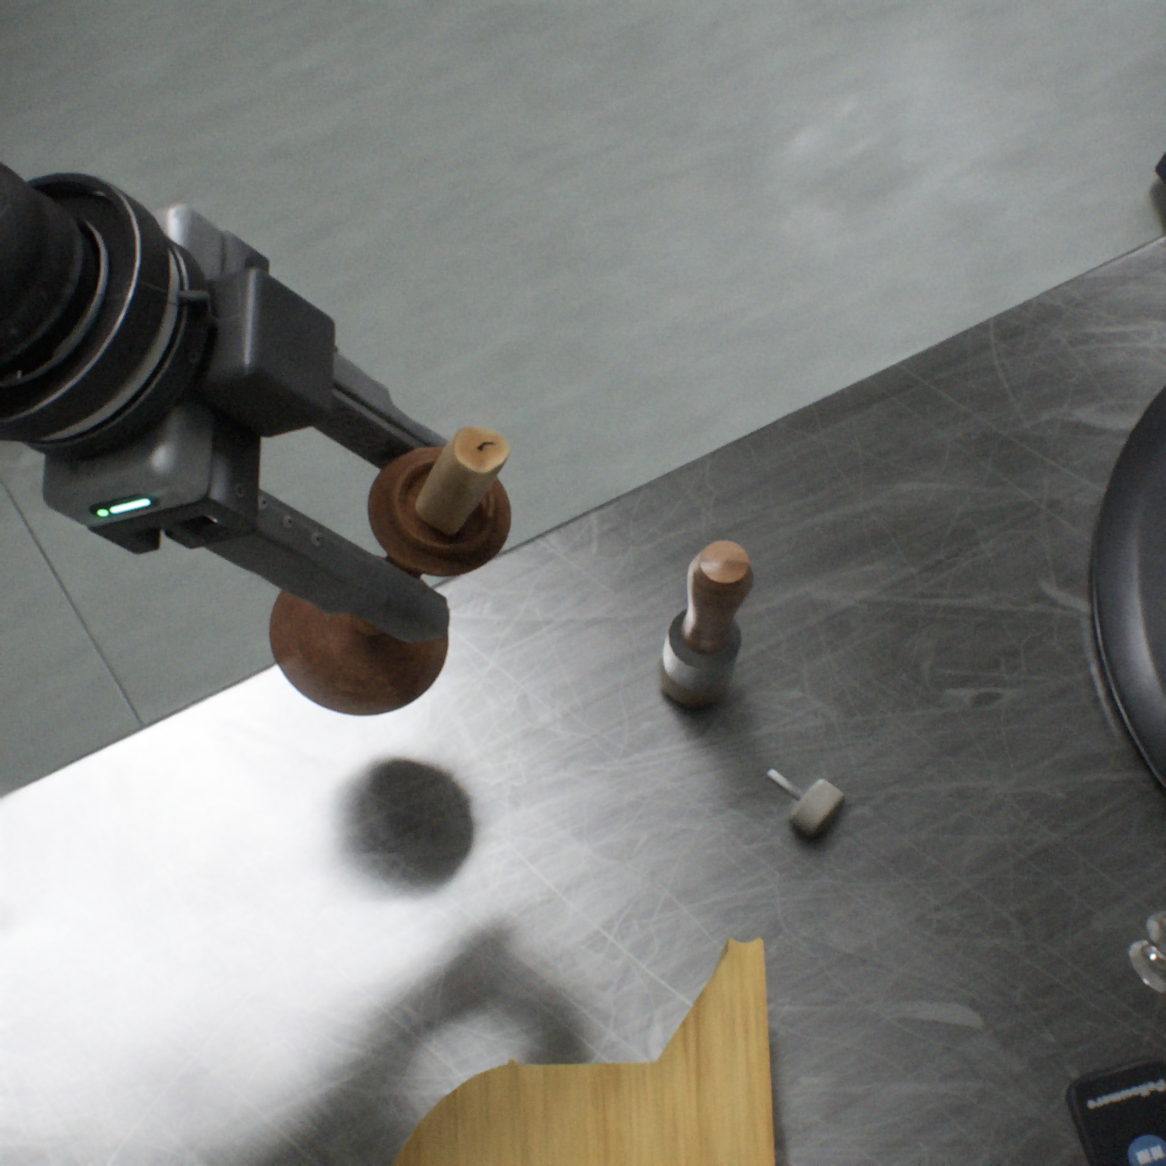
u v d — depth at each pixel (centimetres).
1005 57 210.3
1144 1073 90.5
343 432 73.4
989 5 212.3
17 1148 88.8
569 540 98.8
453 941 92.4
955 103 208.2
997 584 98.8
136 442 62.2
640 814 94.6
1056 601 98.6
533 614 97.6
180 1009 91.0
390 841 93.8
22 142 203.3
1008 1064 91.4
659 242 201.8
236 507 63.9
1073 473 100.8
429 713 95.8
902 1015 92.0
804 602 98.2
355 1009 91.3
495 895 93.2
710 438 195.2
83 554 189.4
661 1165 84.6
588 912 93.1
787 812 94.9
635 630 97.5
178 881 92.9
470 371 196.6
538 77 207.5
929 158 206.0
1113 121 208.3
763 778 95.4
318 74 206.8
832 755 95.8
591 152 204.9
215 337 62.7
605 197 203.2
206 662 186.5
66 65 206.4
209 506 63.4
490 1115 85.1
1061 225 204.0
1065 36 211.4
